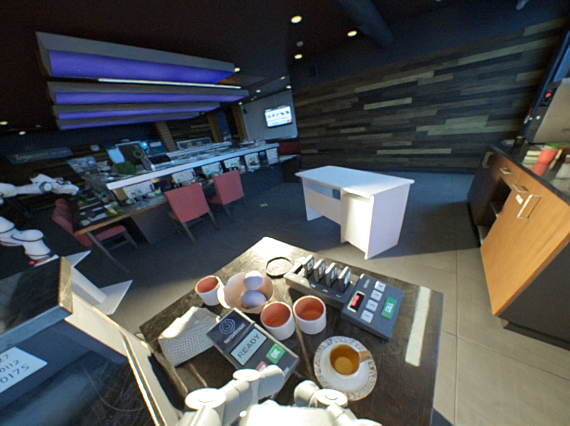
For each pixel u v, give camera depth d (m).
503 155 1.346
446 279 1.307
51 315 0.231
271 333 0.428
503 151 1.377
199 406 0.058
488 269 1.153
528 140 1.558
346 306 0.468
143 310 1.452
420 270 1.431
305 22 2.492
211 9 1.954
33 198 6.157
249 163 3.544
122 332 0.399
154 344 0.477
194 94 4.387
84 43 1.866
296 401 0.090
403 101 3.321
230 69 3.270
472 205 1.957
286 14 2.252
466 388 0.751
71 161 6.699
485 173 1.762
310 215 2.481
